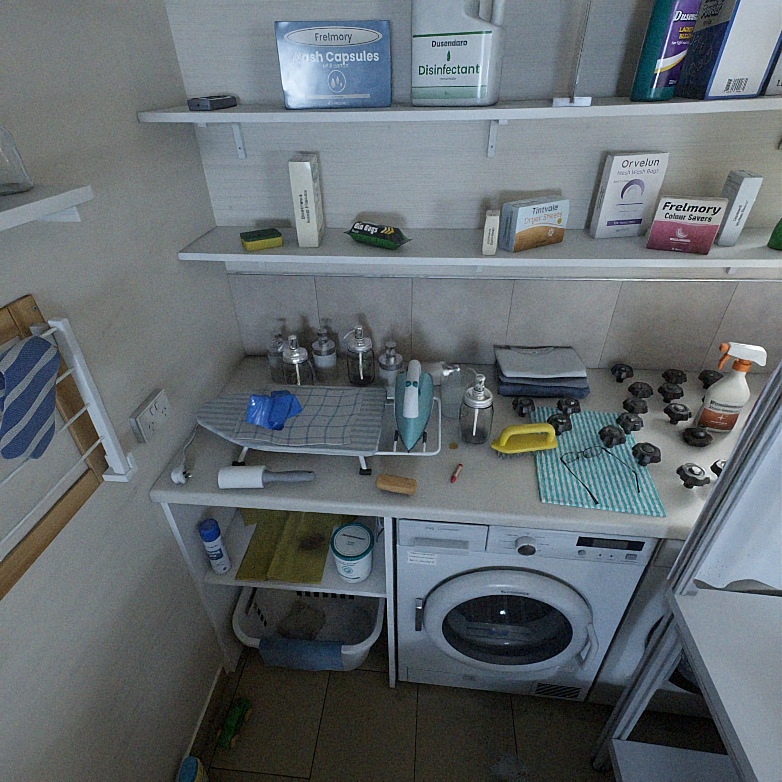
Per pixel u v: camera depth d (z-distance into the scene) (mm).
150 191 1072
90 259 897
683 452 1182
